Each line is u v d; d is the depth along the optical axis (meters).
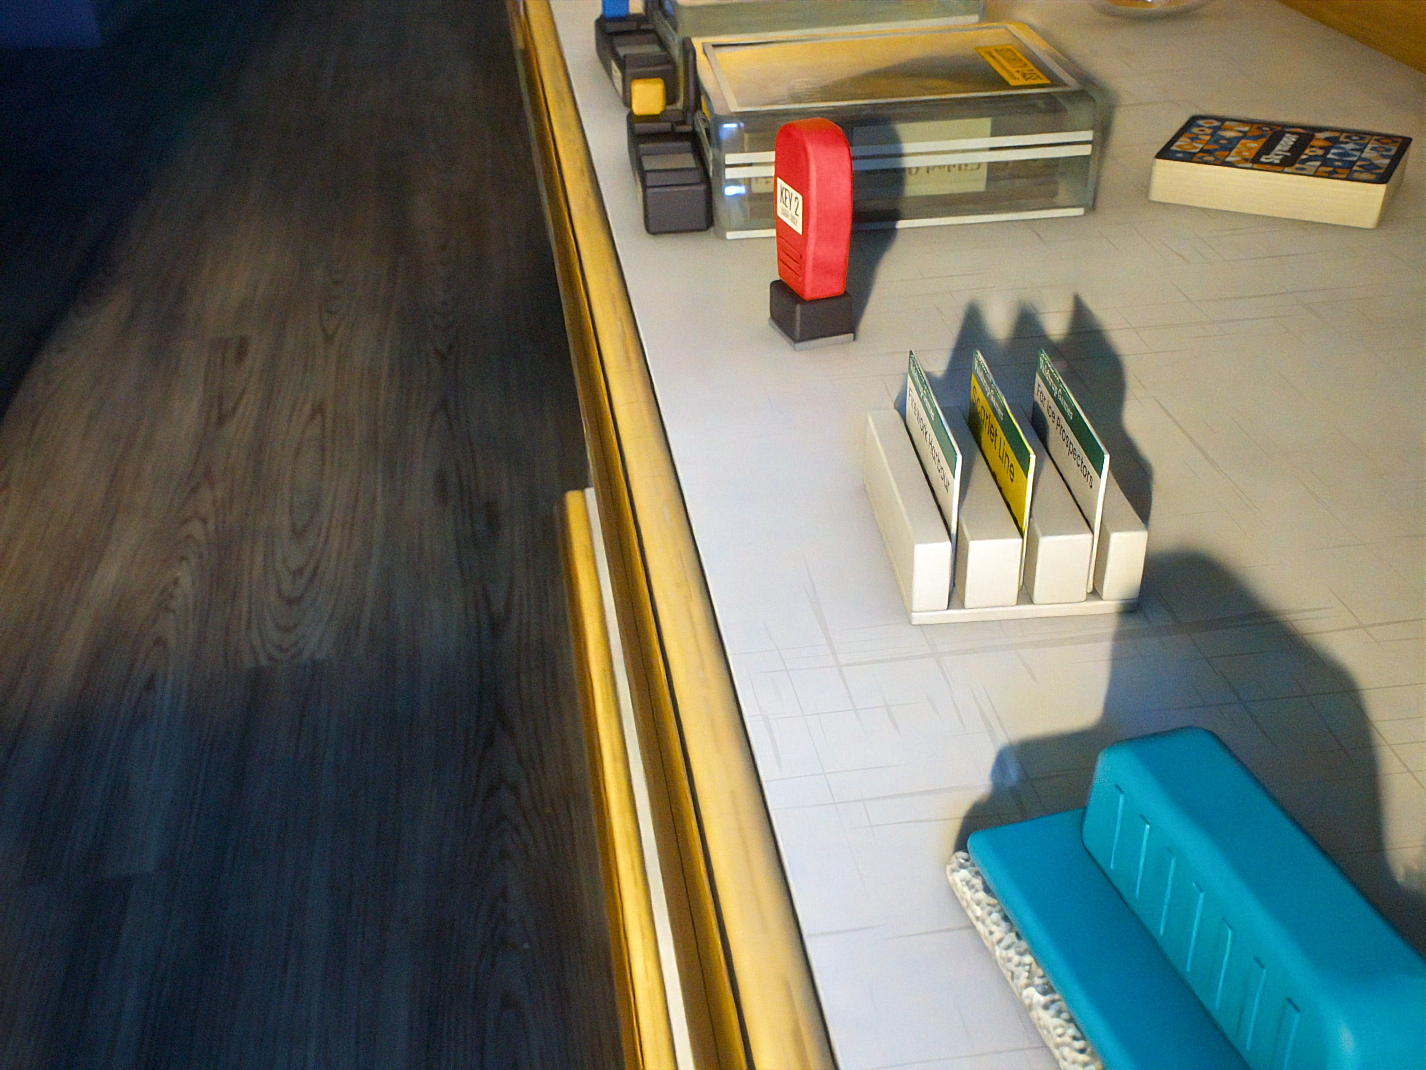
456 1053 1.265
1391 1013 0.233
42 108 3.540
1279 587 0.407
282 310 2.563
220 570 1.892
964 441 0.428
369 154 3.246
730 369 0.527
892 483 0.410
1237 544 0.425
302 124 3.427
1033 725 0.361
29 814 1.526
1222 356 0.525
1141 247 0.610
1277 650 0.384
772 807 0.339
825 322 0.536
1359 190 0.612
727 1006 0.295
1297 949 0.242
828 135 0.506
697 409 0.502
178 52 3.942
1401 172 0.646
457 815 1.506
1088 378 0.514
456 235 2.842
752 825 0.332
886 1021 0.288
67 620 1.808
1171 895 0.270
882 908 0.312
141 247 2.812
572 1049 1.265
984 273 0.592
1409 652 0.382
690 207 0.626
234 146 3.301
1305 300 0.562
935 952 0.302
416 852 1.464
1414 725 0.358
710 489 0.457
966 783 0.344
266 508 2.016
